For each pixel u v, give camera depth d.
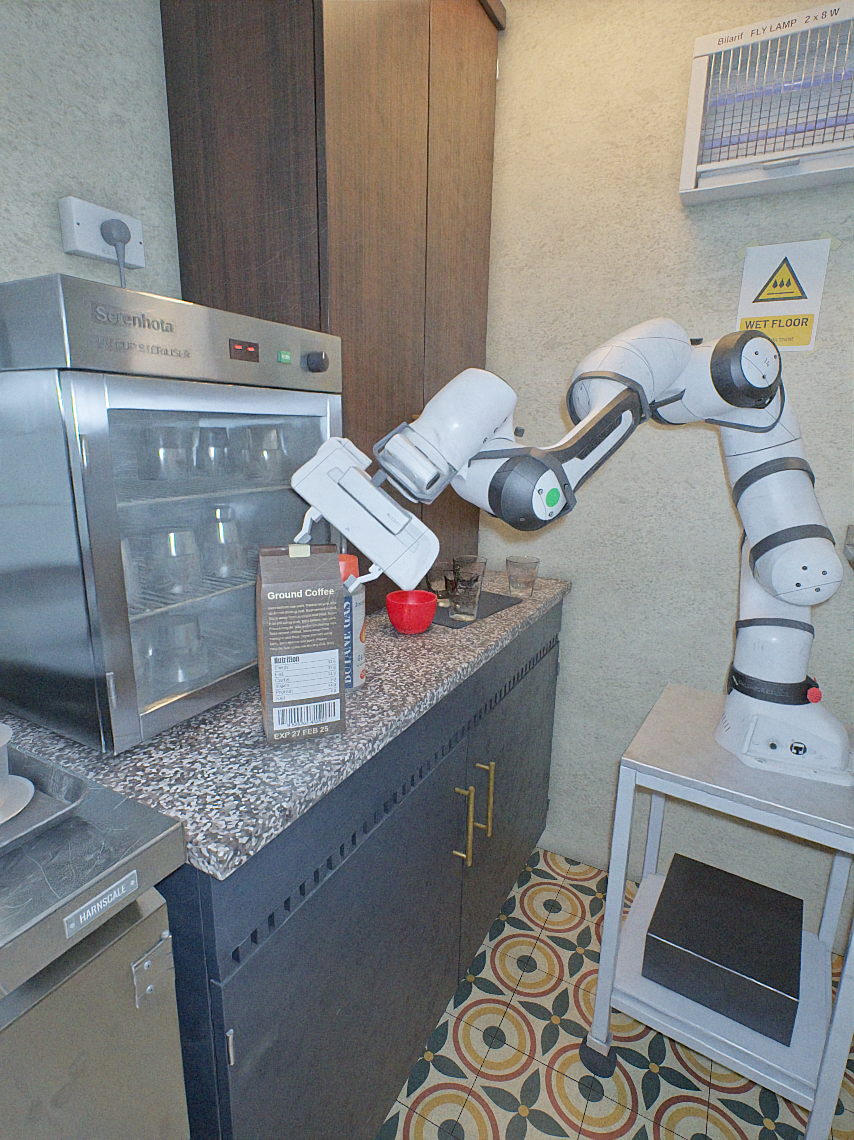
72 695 0.689
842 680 1.327
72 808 0.489
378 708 0.838
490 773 1.147
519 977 1.370
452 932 1.168
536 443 1.552
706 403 0.875
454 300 1.360
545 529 1.587
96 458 0.611
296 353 0.846
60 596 0.660
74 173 0.939
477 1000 1.313
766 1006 1.011
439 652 1.050
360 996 0.866
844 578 1.287
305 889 0.710
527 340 1.510
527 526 0.728
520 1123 1.082
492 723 1.215
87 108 0.944
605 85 1.317
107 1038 0.498
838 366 1.219
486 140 1.395
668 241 1.319
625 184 1.337
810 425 1.262
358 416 1.096
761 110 1.133
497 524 1.650
